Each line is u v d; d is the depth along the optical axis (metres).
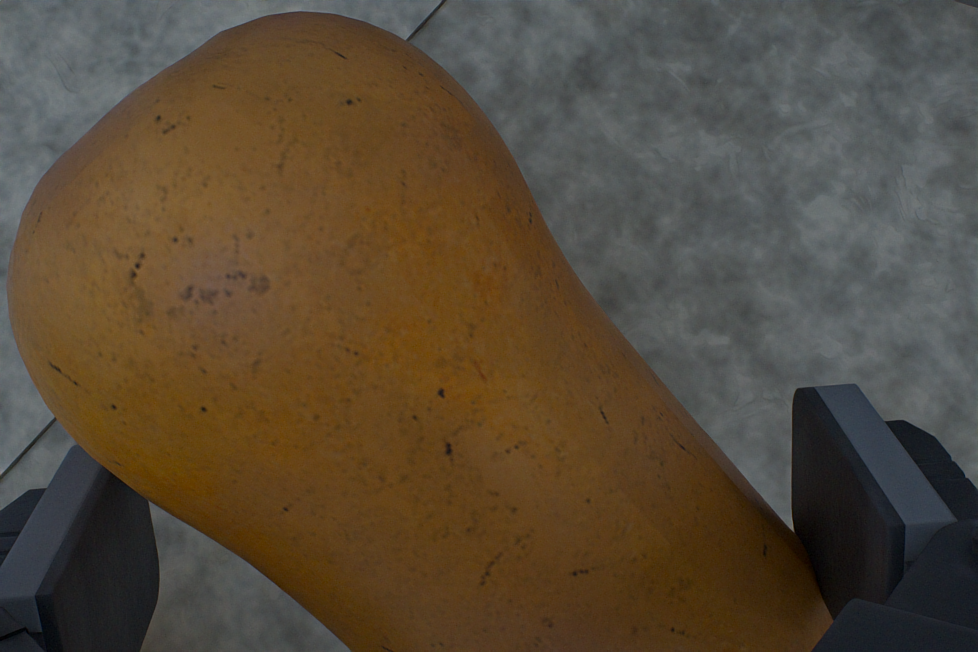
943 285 0.279
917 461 0.149
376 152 0.130
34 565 0.133
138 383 0.129
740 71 0.290
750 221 0.283
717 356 0.278
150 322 0.126
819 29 0.291
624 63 0.291
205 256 0.124
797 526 0.167
